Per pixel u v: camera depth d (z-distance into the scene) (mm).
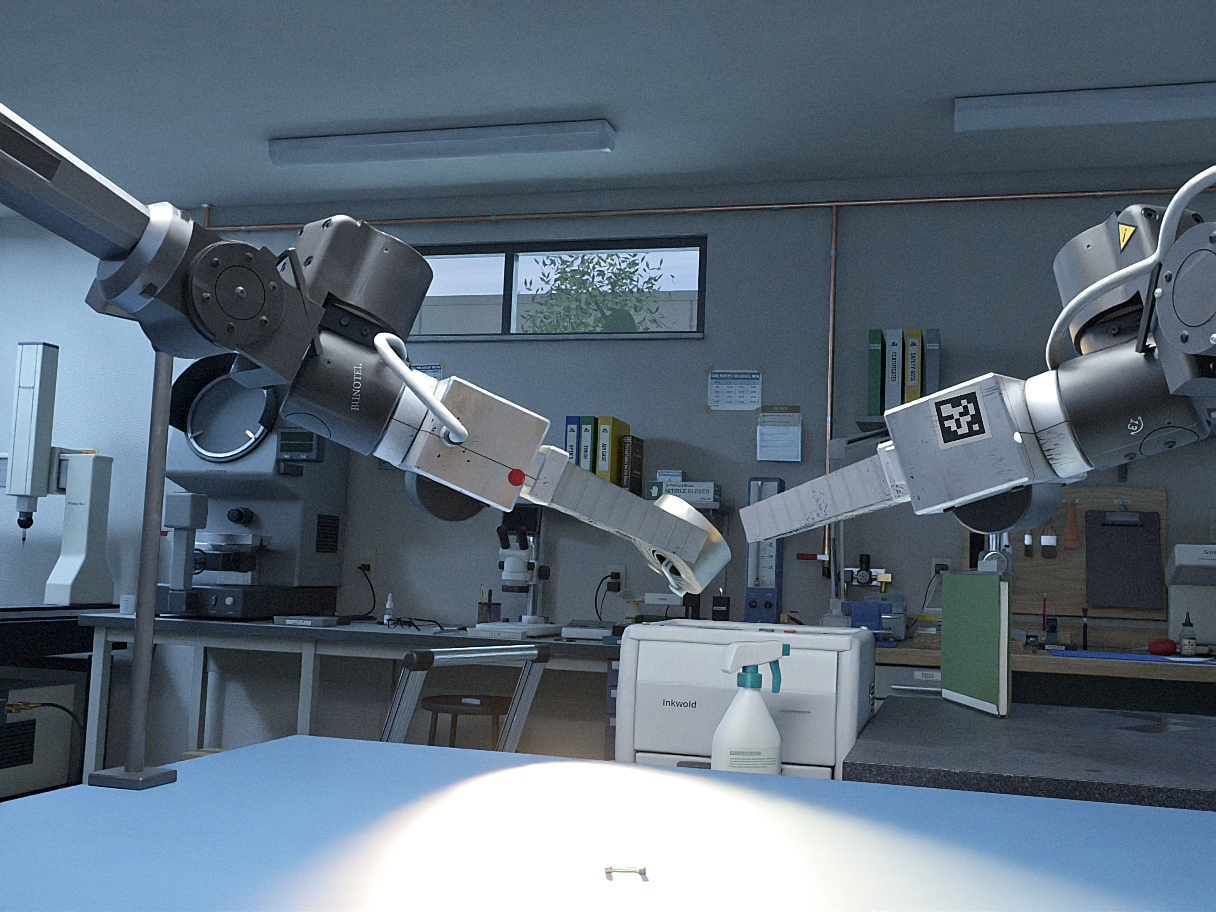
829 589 4416
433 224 4978
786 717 1813
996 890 945
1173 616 3999
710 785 1358
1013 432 573
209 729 5022
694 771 1448
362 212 5070
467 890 883
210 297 603
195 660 4952
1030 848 1100
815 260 4547
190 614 4294
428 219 4935
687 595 4023
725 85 3713
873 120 3949
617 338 4700
